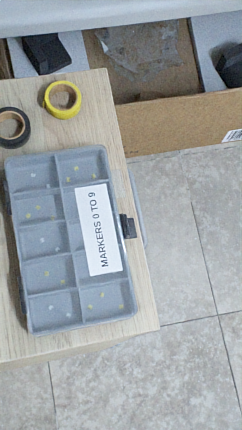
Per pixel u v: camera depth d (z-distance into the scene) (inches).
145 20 31.98
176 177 59.72
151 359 54.36
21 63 59.91
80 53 60.96
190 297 56.39
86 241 26.94
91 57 62.30
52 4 30.32
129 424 52.60
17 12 29.97
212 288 56.88
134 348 54.47
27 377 52.77
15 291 27.61
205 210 59.05
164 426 52.88
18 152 29.56
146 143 56.63
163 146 58.46
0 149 29.50
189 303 56.21
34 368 53.04
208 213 58.99
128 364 54.02
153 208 58.51
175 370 54.33
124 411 52.86
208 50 62.70
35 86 30.67
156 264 56.93
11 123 29.95
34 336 26.90
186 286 56.64
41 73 58.78
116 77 61.97
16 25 30.17
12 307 27.39
